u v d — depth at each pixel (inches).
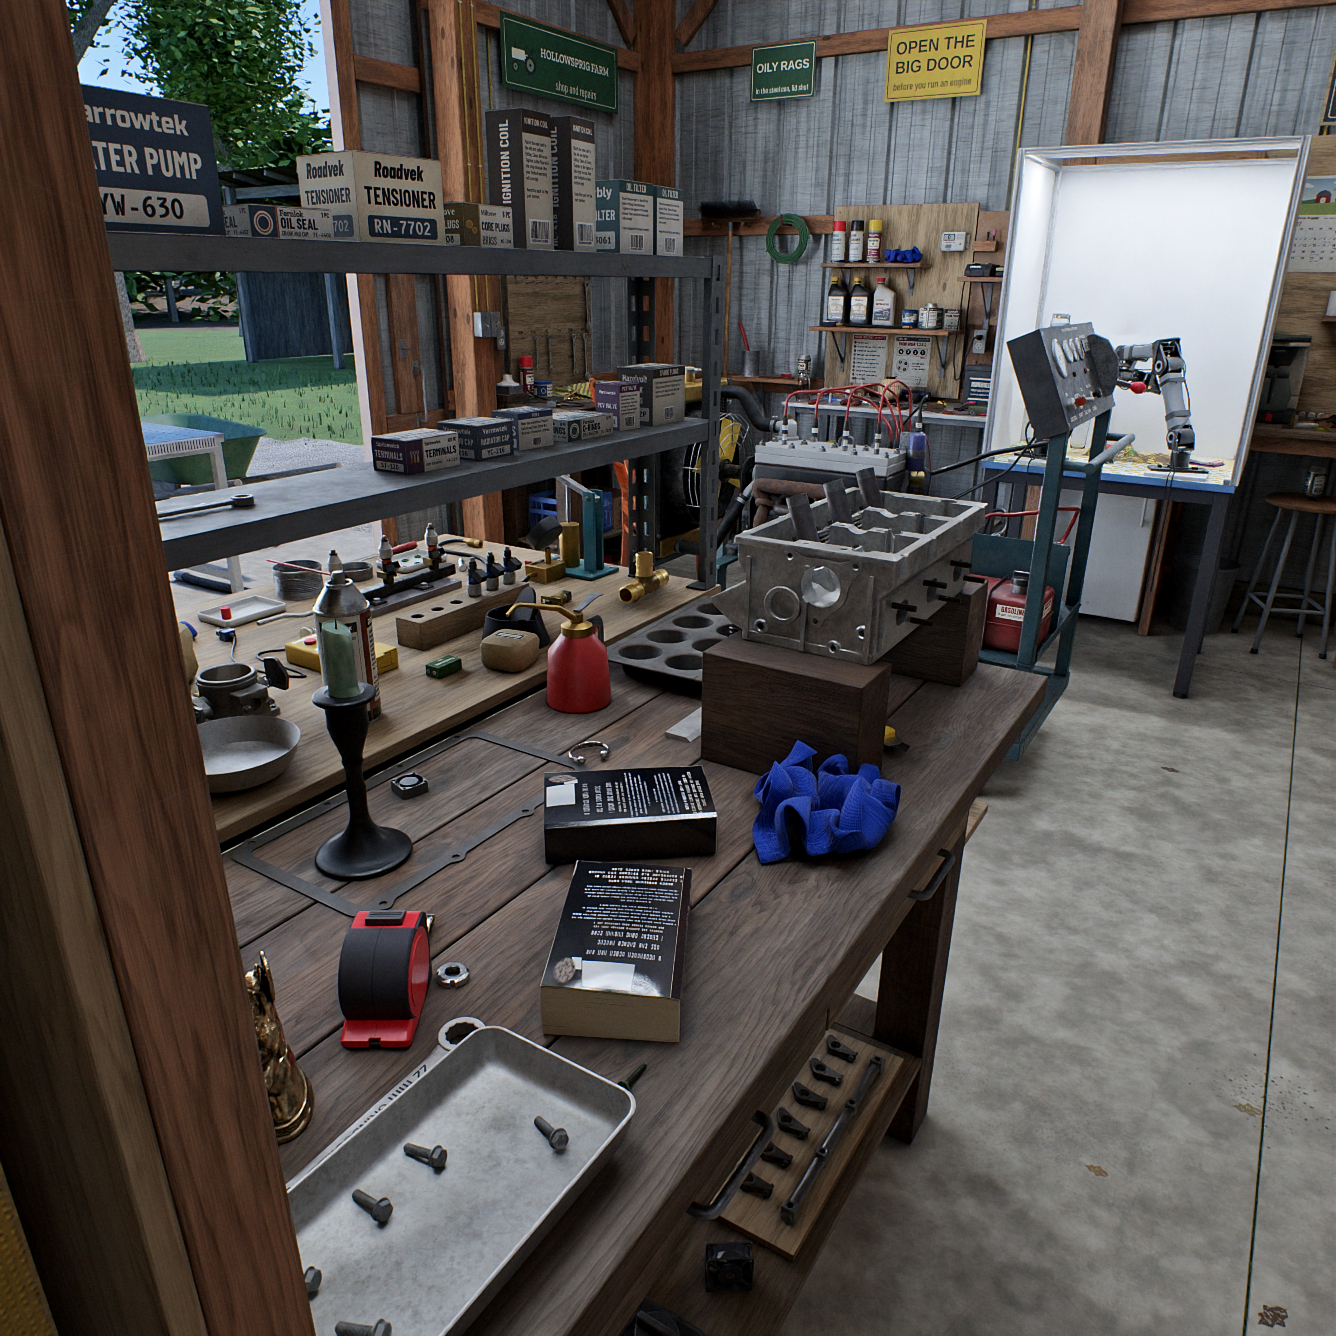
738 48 194.62
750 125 199.69
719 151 204.86
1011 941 88.21
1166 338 135.14
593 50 189.92
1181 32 157.95
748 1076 28.22
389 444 46.95
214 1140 12.33
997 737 49.54
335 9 145.20
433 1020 30.23
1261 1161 65.95
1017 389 154.42
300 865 38.15
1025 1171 65.15
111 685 10.01
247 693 47.21
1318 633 167.92
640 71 203.45
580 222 53.61
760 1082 28.57
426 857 38.78
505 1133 25.50
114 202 32.23
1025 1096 71.26
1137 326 149.57
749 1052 29.10
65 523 9.30
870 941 35.69
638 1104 27.21
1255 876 98.17
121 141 32.07
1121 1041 76.52
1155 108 162.49
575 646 51.03
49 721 9.56
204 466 199.80
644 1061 28.73
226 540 37.06
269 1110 13.05
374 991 28.67
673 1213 24.94
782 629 45.51
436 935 34.17
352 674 35.84
